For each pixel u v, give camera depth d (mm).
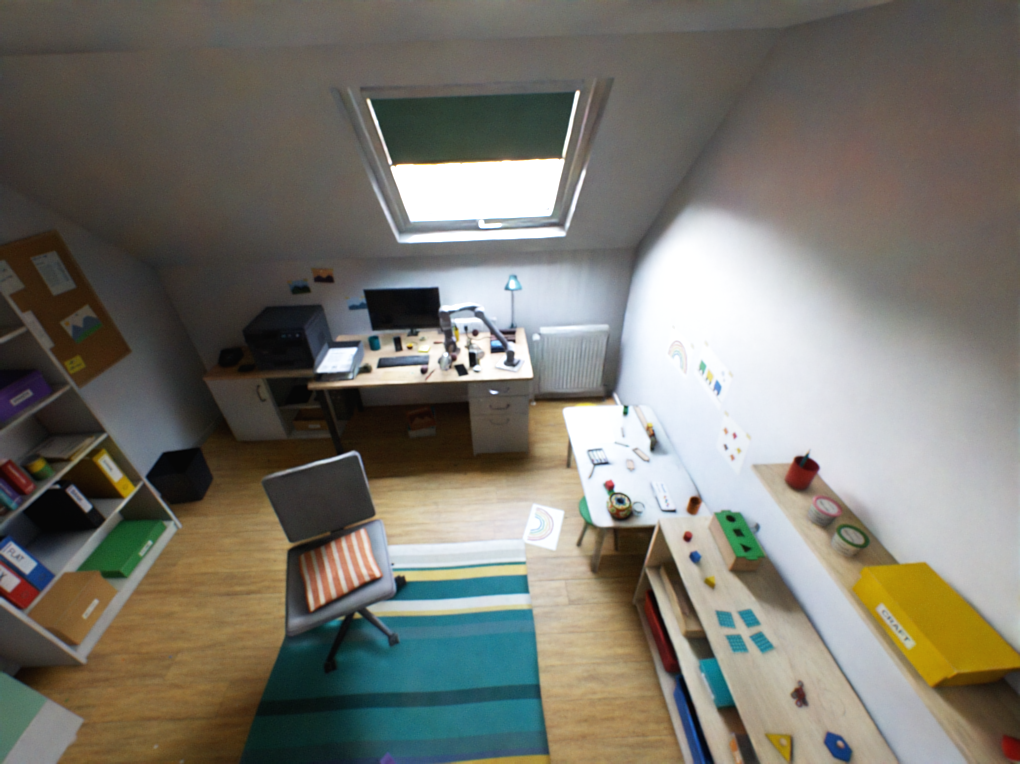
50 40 1179
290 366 2953
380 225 2563
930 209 1001
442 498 2815
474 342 3119
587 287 3144
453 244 2830
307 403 3173
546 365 3391
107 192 2151
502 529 2596
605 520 2046
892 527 1133
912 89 1031
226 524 2693
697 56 1545
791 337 1482
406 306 2949
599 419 2691
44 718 1623
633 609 2166
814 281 1367
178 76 1533
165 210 2321
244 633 2127
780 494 1317
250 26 1089
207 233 2567
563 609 2177
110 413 2572
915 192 1035
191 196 2212
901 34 1052
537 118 1895
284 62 1498
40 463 1890
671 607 1813
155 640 2112
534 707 1823
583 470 2326
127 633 2145
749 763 1319
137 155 1908
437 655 2009
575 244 2903
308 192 2221
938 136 977
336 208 2372
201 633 2134
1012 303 852
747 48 1522
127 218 2379
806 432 1430
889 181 1100
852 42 1191
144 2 820
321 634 2105
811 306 1384
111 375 2590
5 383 1809
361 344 2940
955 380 963
